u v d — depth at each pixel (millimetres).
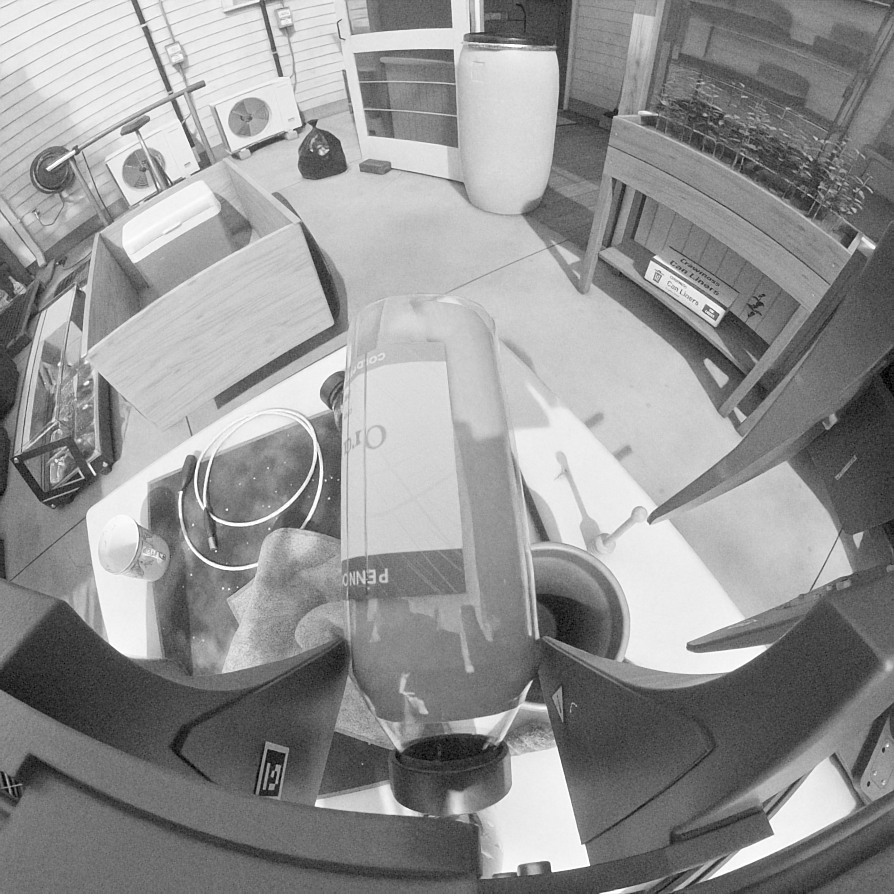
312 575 333
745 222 779
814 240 626
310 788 78
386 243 1833
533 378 450
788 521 1025
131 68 1810
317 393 460
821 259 636
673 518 1084
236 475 410
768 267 794
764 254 783
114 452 1347
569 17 2160
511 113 1373
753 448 91
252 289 881
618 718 63
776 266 770
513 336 1466
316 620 289
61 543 1155
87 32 1348
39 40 1160
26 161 1755
